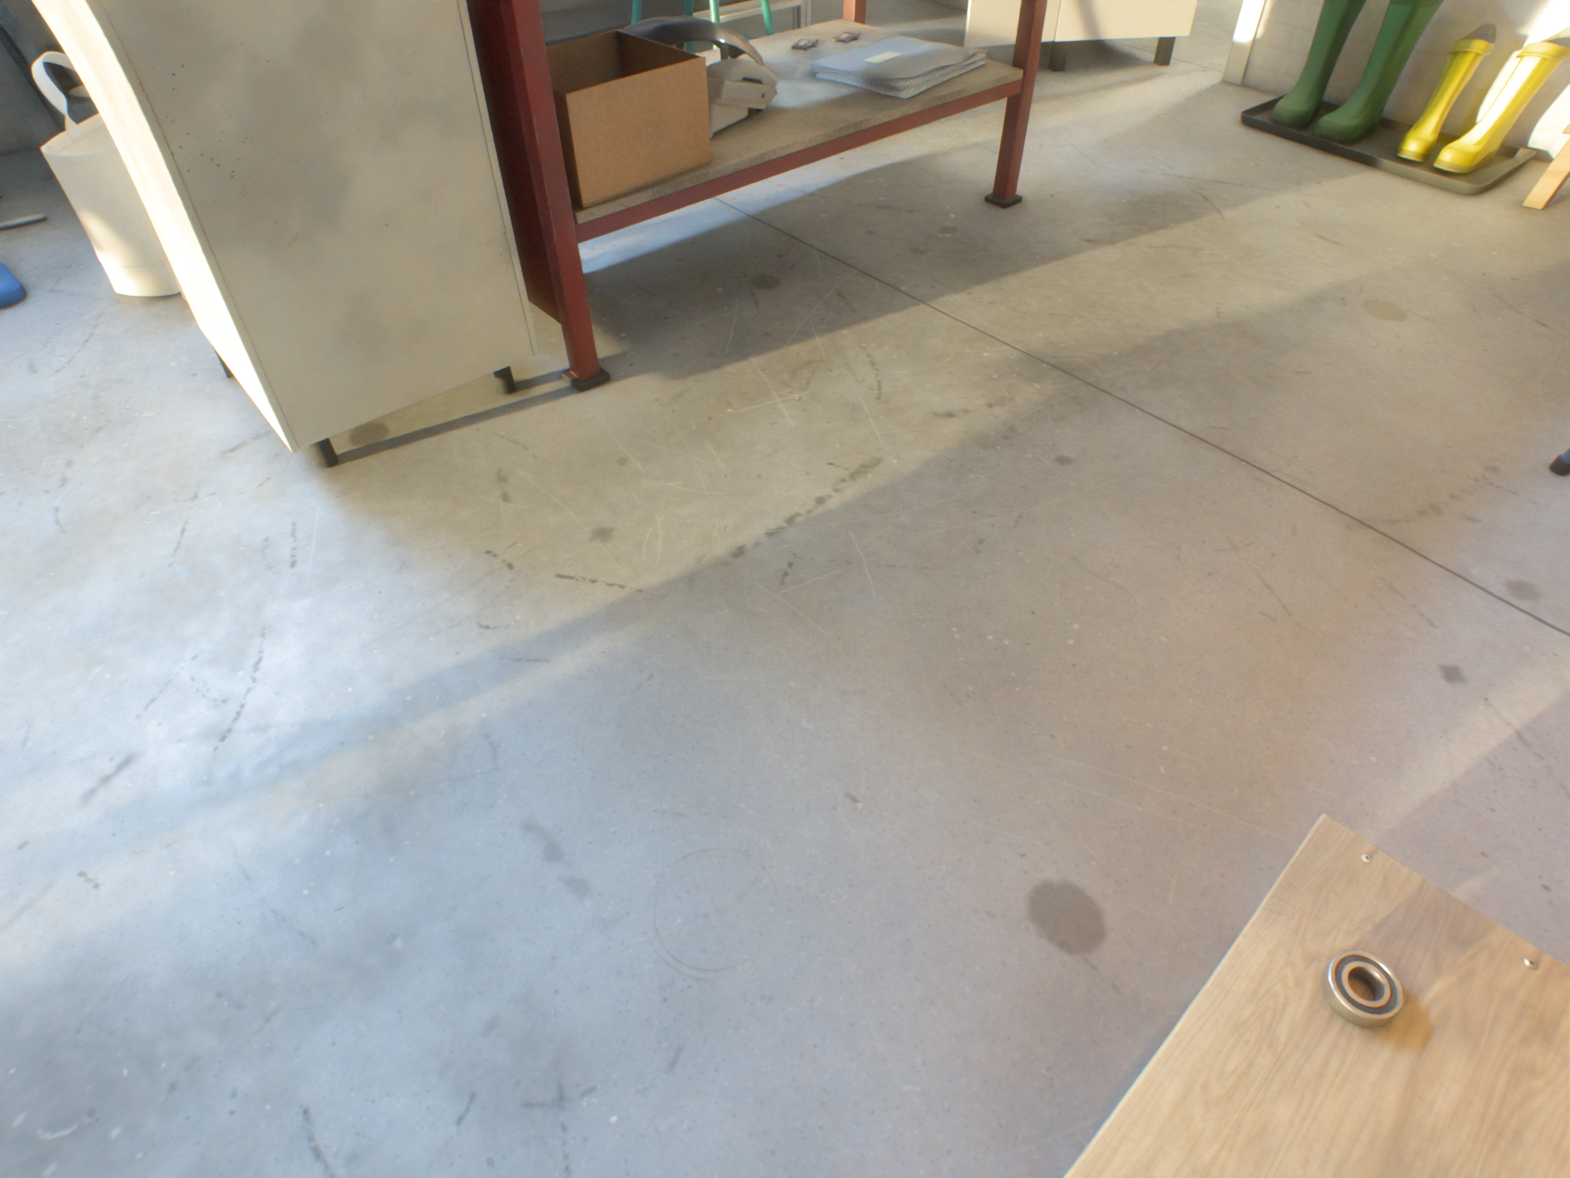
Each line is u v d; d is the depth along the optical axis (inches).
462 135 49.69
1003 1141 30.29
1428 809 38.78
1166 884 36.81
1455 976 25.44
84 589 49.89
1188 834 38.38
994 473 55.86
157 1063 32.19
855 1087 31.68
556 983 34.43
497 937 35.73
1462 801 38.99
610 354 66.44
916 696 43.76
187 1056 32.36
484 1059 32.47
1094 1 105.67
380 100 45.94
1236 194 85.11
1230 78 109.28
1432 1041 24.22
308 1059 32.38
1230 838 38.19
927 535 51.95
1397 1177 22.10
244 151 43.13
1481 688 43.38
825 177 88.80
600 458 57.61
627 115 55.06
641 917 36.22
